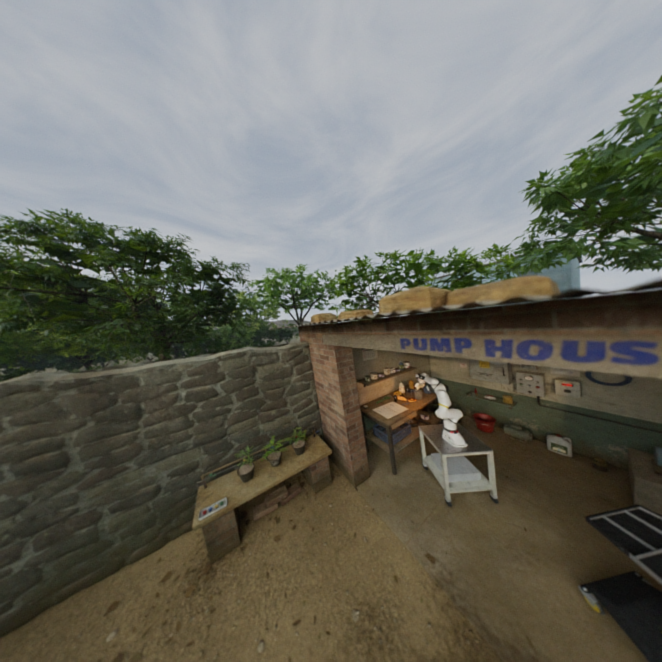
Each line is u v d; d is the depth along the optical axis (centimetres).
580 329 53.0
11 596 111.5
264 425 197.4
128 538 140.0
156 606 117.1
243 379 186.3
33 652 103.3
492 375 249.4
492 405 268.6
